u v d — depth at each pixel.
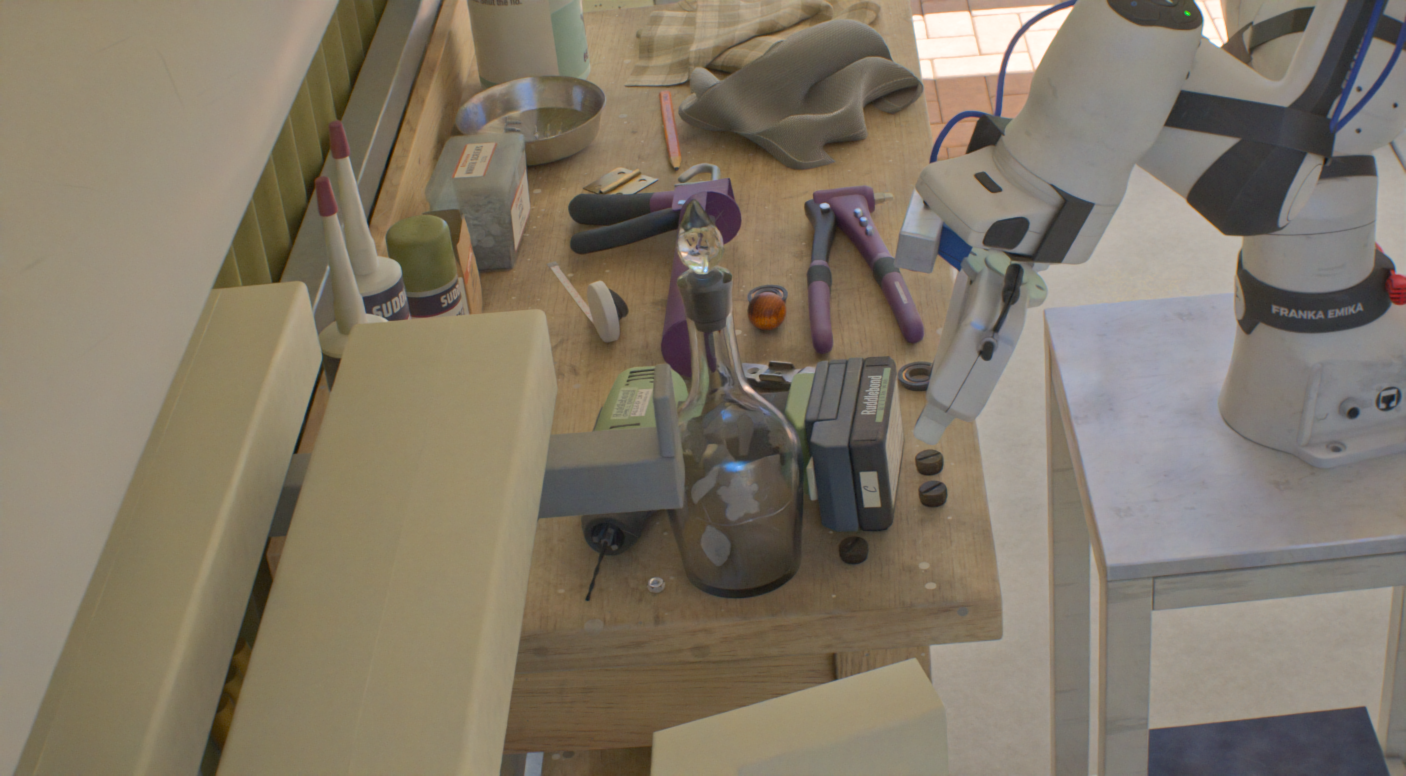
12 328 0.388
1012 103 4.118
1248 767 2.082
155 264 0.447
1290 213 1.360
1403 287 1.674
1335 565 1.638
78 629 0.883
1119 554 1.645
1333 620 2.741
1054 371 1.926
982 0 4.557
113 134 0.454
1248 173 1.332
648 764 2.340
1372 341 1.689
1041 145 1.326
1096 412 1.810
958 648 2.787
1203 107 1.346
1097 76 1.292
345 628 0.867
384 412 1.002
